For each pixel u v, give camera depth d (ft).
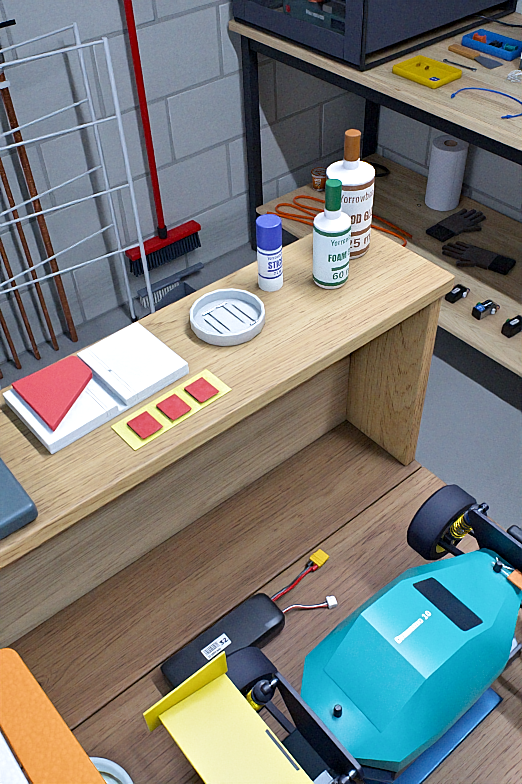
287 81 8.599
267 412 2.896
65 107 6.574
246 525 2.960
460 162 8.403
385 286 2.431
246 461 2.989
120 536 2.708
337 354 2.249
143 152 7.852
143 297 8.629
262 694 1.950
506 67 6.491
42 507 1.839
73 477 1.903
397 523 2.942
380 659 1.953
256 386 2.118
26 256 7.368
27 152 7.017
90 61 6.932
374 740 1.907
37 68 6.647
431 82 6.196
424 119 6.319
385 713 1.917
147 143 7.598
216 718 1.847
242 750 1.791
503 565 2.234
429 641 1.951
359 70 6.516
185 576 2.804
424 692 1.885
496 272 7.911
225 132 8.416
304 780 1.756
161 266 8.884
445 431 7.199
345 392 3.208
